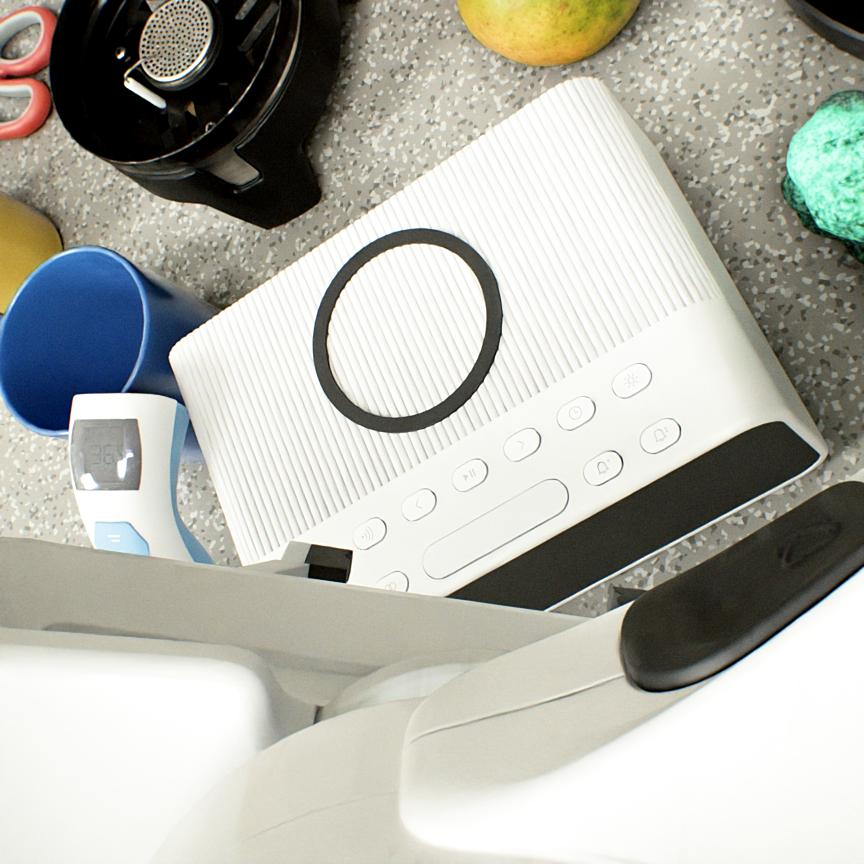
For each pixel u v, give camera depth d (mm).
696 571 140
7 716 180
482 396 445
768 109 518
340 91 617
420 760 126
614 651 135
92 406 482
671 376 416
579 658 137
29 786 182
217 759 180
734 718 116
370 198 597
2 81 709
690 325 417
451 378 453
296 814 128
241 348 496
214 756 180
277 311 492
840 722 118
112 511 482
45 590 224
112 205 669
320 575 282
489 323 448
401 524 449
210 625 220
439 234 464
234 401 493
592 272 436
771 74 520
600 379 426
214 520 600
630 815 114
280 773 139
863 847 118
